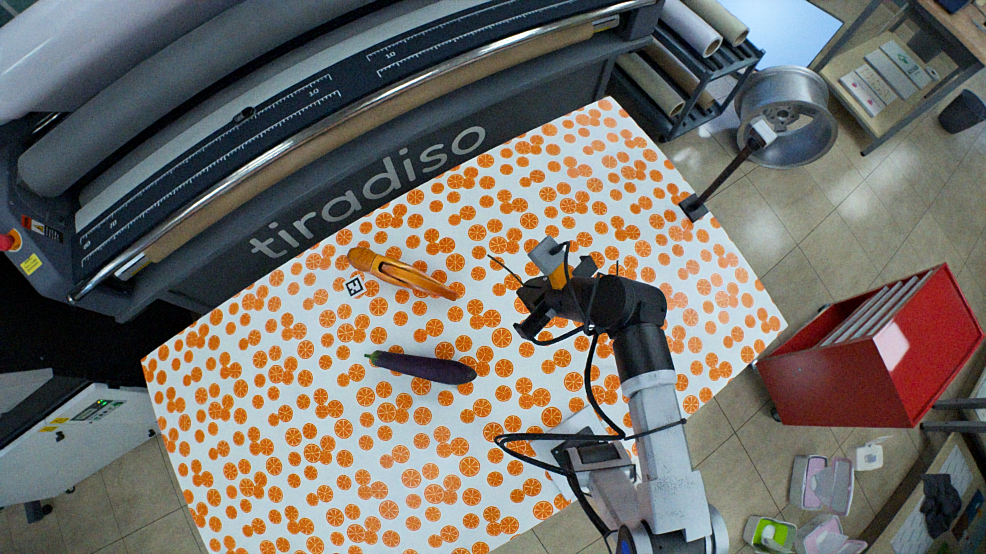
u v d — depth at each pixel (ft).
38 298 2.286
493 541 2.166
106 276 2.211
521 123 4.504
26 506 3.635
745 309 2.603
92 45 1.644
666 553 0.901
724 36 4.266
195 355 2.521
